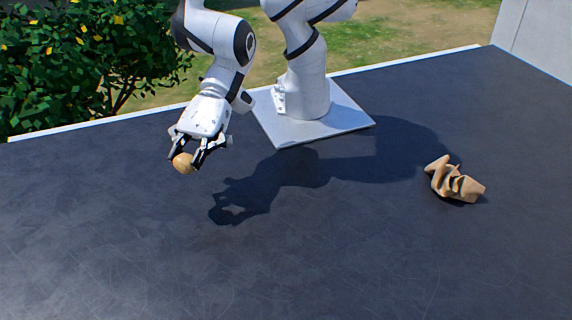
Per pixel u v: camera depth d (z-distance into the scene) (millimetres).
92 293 837
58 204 1030
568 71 2562
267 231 959
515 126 1273
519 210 1004
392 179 1092
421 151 1182
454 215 993
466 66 1578
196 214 1001
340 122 1278
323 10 1093
